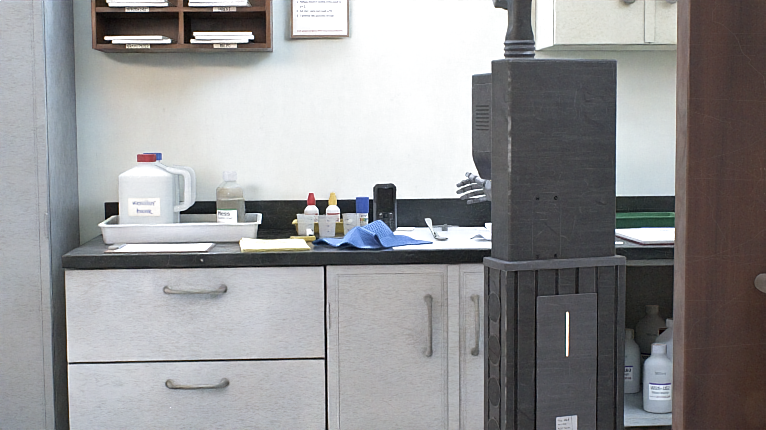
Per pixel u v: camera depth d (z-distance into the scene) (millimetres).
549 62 2296
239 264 2756
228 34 3077
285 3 3305
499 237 2336
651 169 3407
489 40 3348
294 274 2779
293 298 2784
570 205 2335
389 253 2776
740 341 1060
